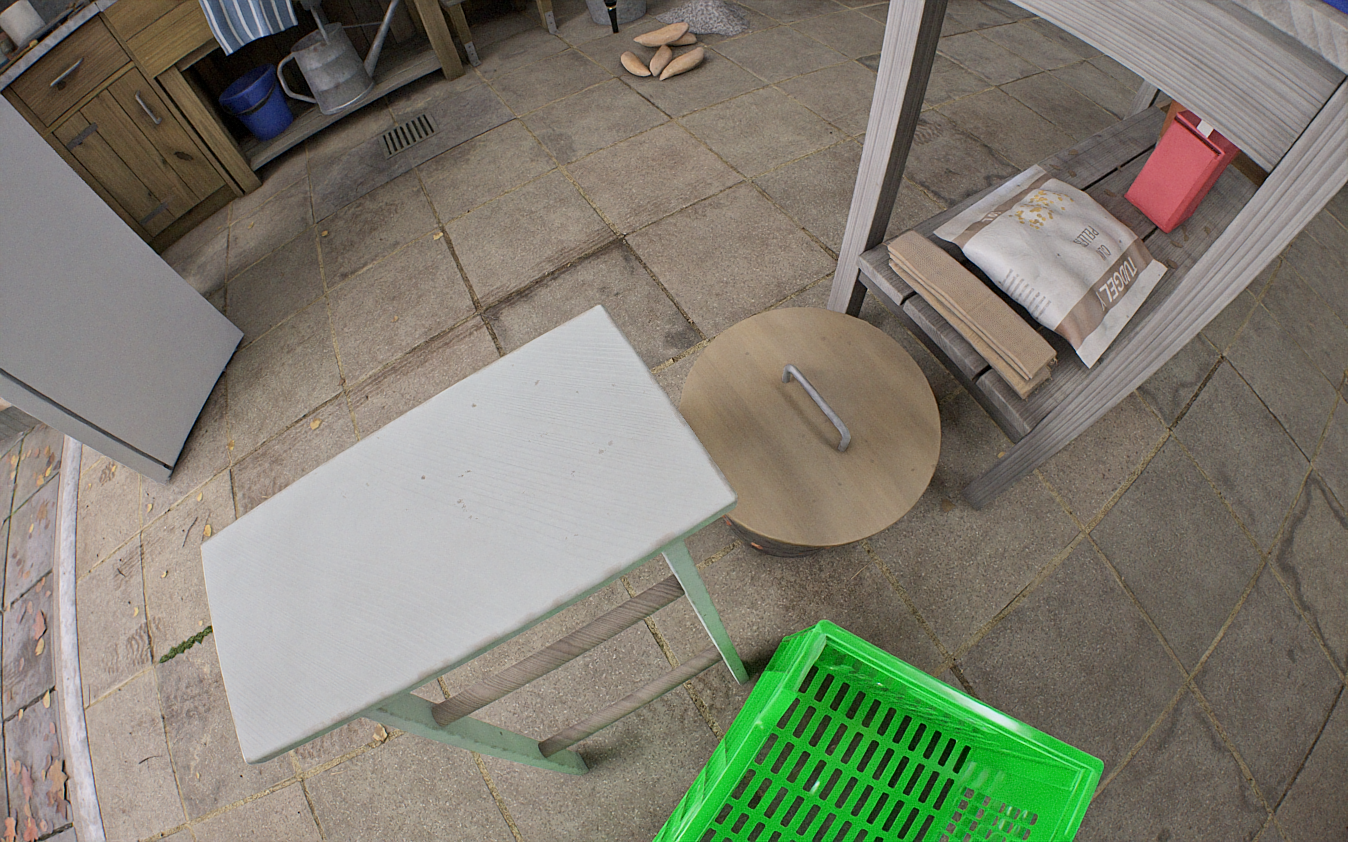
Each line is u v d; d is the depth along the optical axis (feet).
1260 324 2.972
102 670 2.545
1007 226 2.168
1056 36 5.304
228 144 4.463
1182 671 2.039
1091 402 1.621
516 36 5.956
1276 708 1.766
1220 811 1.604
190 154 4.264
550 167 4.361
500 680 1.401
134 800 2.102
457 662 0.874
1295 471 2.387
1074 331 1.968
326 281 4.042
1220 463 2.532
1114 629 2.230
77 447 3.569
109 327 2.583
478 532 0.974
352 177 4.775
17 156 1.668
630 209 3.985
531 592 0.913
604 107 4.762
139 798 2.113
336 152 5.115
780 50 5.090
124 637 2.671
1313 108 0.580
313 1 4.590
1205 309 1.057
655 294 3.554
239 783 2.216
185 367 3.290
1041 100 4.475
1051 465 2.720
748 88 4.720
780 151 4.185
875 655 1.511
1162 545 2.385
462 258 3.935
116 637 2.672
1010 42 5.152
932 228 2.519
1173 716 1.934
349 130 5.330
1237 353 2.882
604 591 2.679
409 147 4.865
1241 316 3.028
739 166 4.126
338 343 3.679
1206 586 2.216
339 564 0.963
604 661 2.509
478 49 5.906
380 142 5.021
